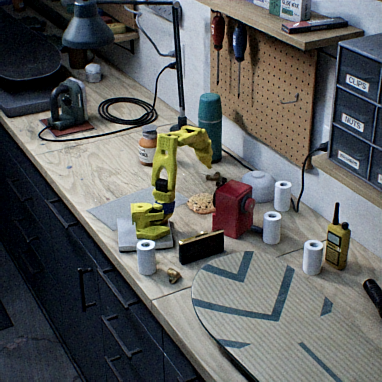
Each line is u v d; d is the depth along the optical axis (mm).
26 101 2680
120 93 2753
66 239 2298
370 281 1642
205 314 1507
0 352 2808
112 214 1967
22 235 2698
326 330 1463
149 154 2194
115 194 2069
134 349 1939
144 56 2751
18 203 2829
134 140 2385
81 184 2123
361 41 1458
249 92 2089
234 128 2271
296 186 2038
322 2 1734
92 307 2223
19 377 2689
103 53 3133
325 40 1582
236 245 1831
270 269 1626
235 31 1983
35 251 2777
